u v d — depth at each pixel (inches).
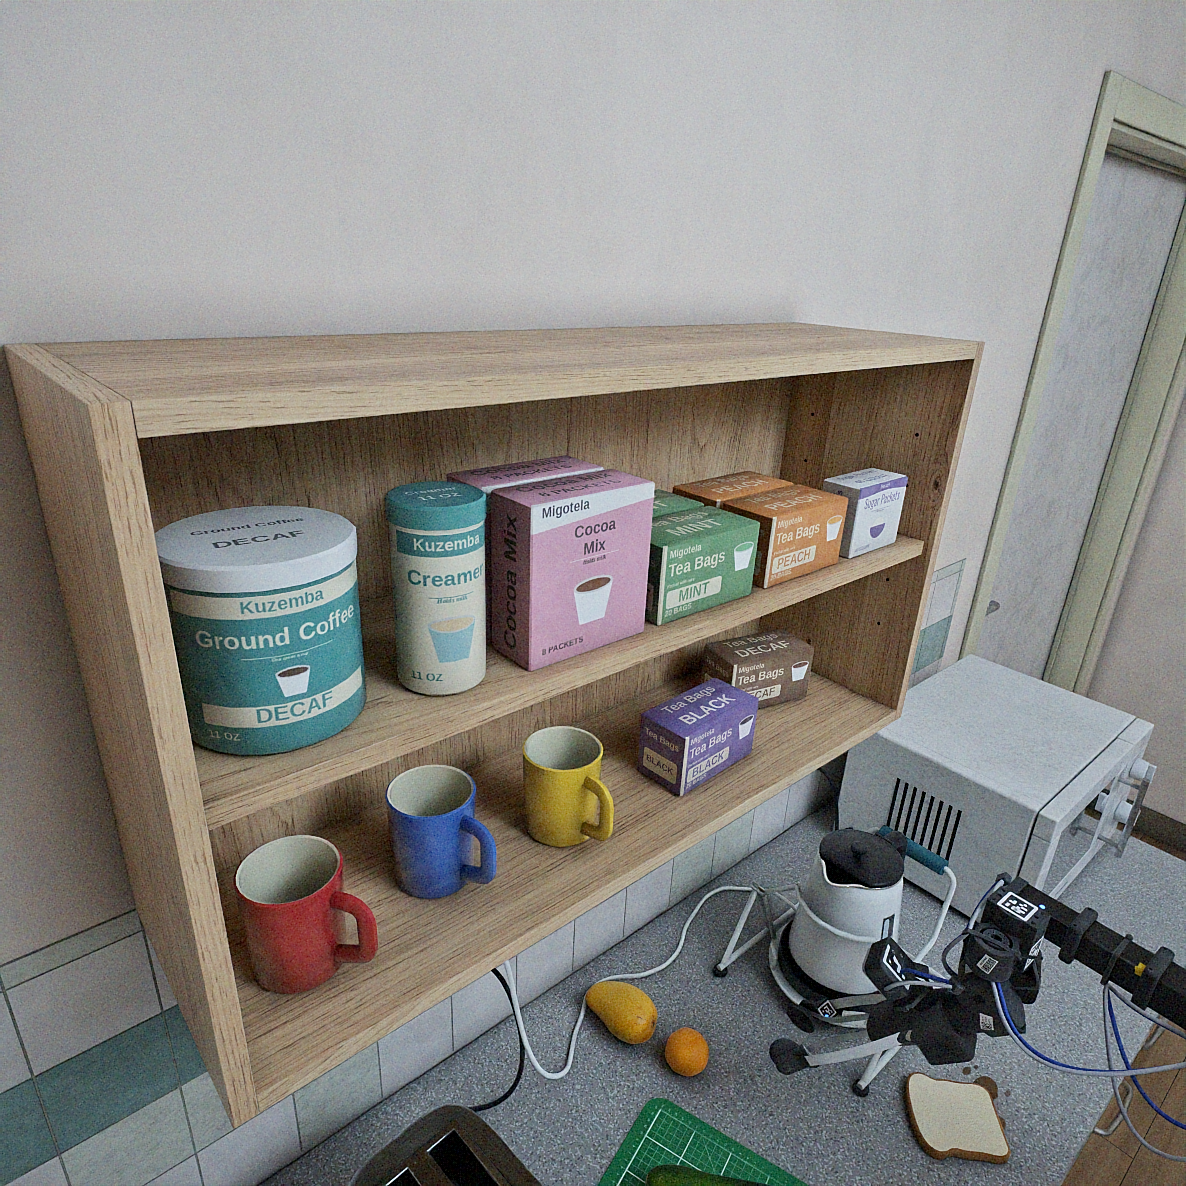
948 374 36.85
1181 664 102.95
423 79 26.24
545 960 46.83
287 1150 37.97
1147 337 91.01
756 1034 45.73
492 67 27.62
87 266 21.99
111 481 14.89
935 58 43.58
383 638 27.23
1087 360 82.29
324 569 19.75
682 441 39.01
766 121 36.88
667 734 34.78
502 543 24.91
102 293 22.41
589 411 34.49
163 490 24.36
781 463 44.98
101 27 20.57
